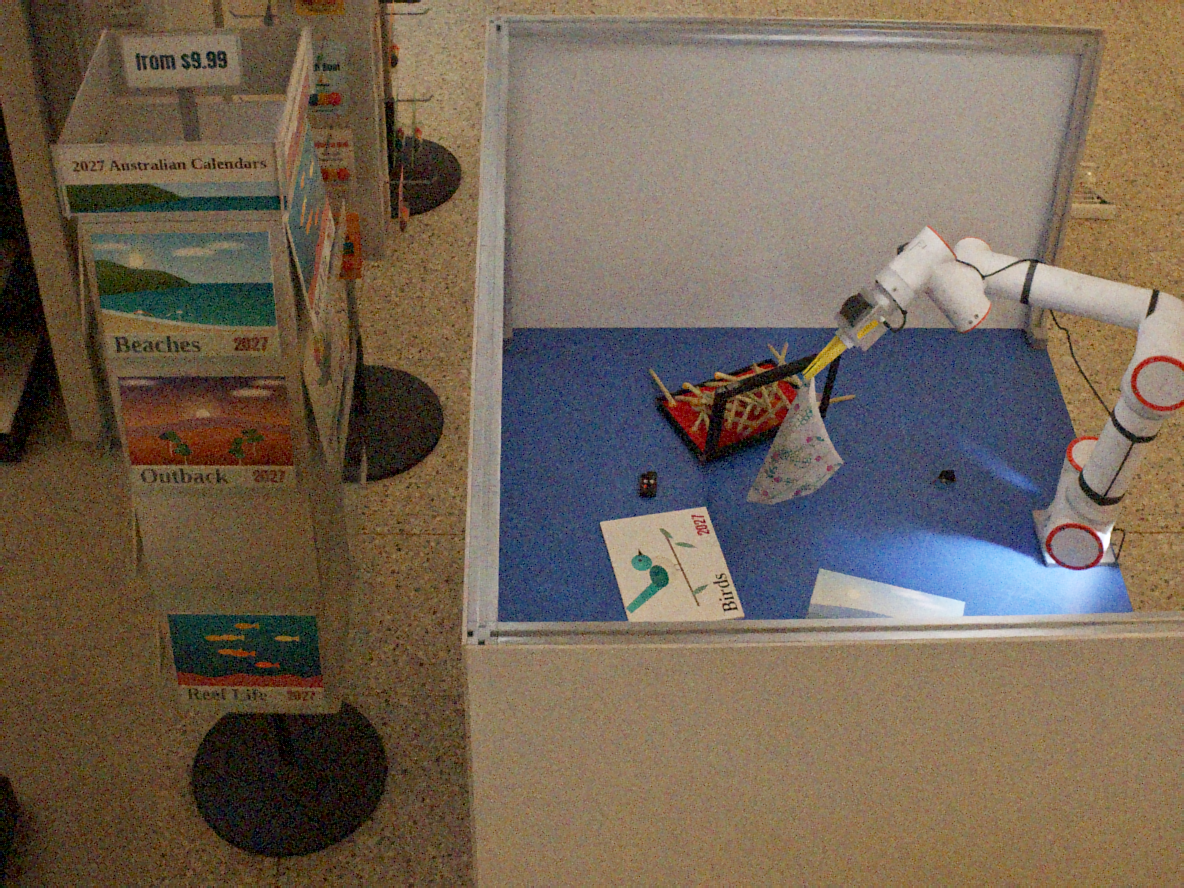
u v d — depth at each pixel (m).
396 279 5.291
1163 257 5.430
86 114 2.784
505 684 2.276
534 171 3.697
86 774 3.904
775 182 3.723
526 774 2.402
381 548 4.453
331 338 3.200
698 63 3.530
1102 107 6.109
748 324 3.975
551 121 3.616
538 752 2.370
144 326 2.828
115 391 2.956
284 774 3.863
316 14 3.824
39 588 4.332
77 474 4.644
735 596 3.358
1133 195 5.690
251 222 2.731
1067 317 5.188
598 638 2.243
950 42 3.456
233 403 2.958
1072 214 5.568
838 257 3.854
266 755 3.904
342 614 3.565
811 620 2.268
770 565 3.428
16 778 3.889
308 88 2.953
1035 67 3.536
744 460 3.651
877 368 3.877
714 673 2.268
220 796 3.835
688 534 3.481
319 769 3.882
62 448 4.721
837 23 3.454
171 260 2.762
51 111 4.044
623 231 3.802
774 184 3.726
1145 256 5.432
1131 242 5.487
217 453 3.014
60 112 4.047
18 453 4.668
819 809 2.469
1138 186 5.731
